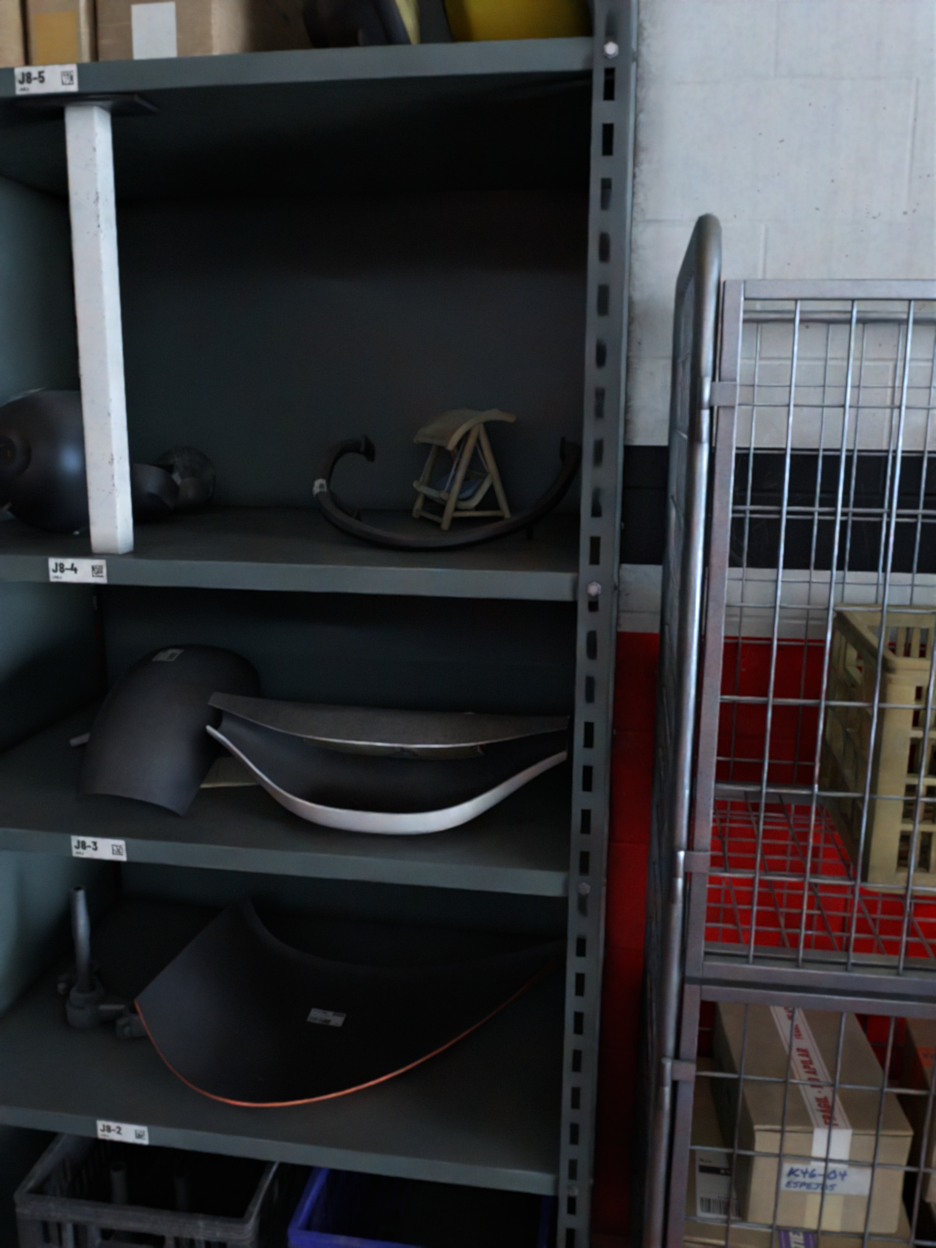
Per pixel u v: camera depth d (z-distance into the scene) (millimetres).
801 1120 1346
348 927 1838
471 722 1237
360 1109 1363
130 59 1072
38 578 1187
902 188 1489
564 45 983
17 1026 1532
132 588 1801
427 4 1530
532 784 1429
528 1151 1288
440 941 1793
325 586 1135
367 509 1696
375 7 1030
